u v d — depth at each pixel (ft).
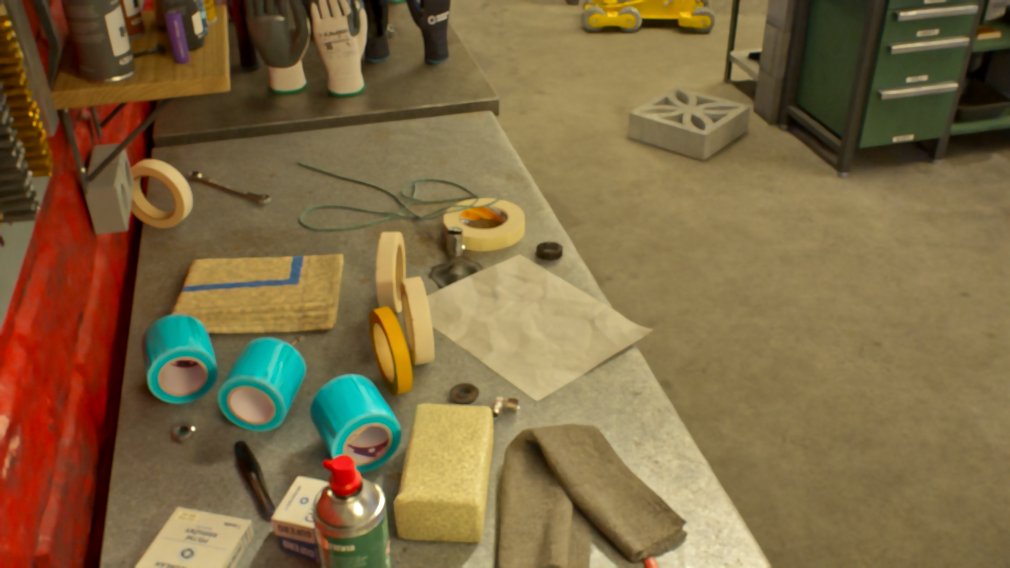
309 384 4.010
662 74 14.934
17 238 2.831
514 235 4.928
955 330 9.226
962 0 10.915
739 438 7.994
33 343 3.132
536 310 4.444
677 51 15.790
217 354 4.189
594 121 13.461
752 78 14.749
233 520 3.281
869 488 7.499
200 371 3.947
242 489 3.505
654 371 8.755
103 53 3.718
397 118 6.477
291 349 3.830
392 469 3.584
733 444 7.935
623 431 3.743
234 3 6.834
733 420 8.183
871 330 9.243
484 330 4.316
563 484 3.411
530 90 14.450
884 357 8.887
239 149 5.937
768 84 13.133
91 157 4.389
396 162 5.761
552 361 4.118
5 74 2.349
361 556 2.706
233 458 3.641
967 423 8.116
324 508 2.666
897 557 6.926
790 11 12.424
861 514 7.275
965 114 12.073
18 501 2.738
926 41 11.034
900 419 8.168
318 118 6.338
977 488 7.486
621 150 12.664
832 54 11.925
